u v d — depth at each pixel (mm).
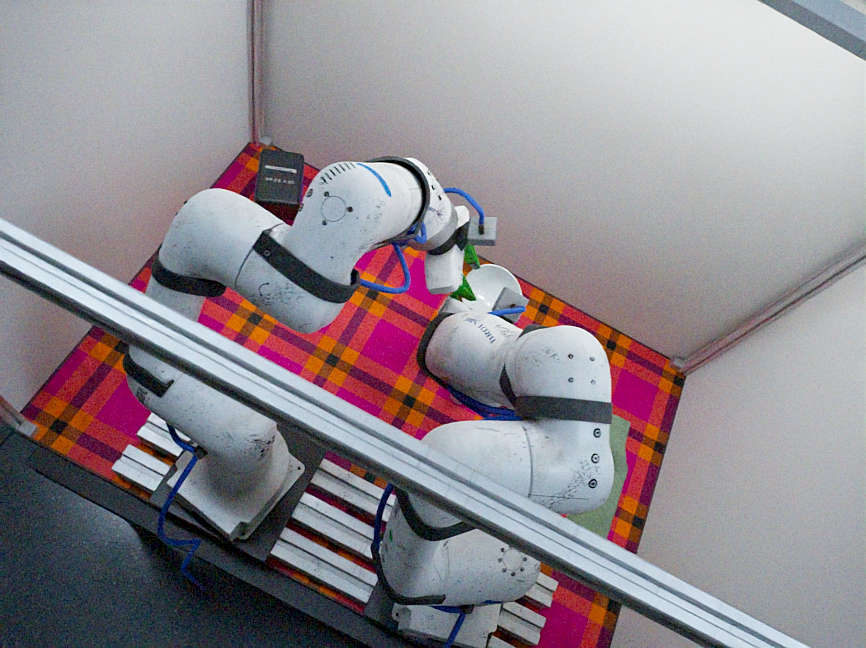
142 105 845
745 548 811
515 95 920
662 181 933
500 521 311
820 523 709
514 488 536
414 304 1171
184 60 885
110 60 741
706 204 933
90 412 963
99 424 959
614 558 317
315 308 587
